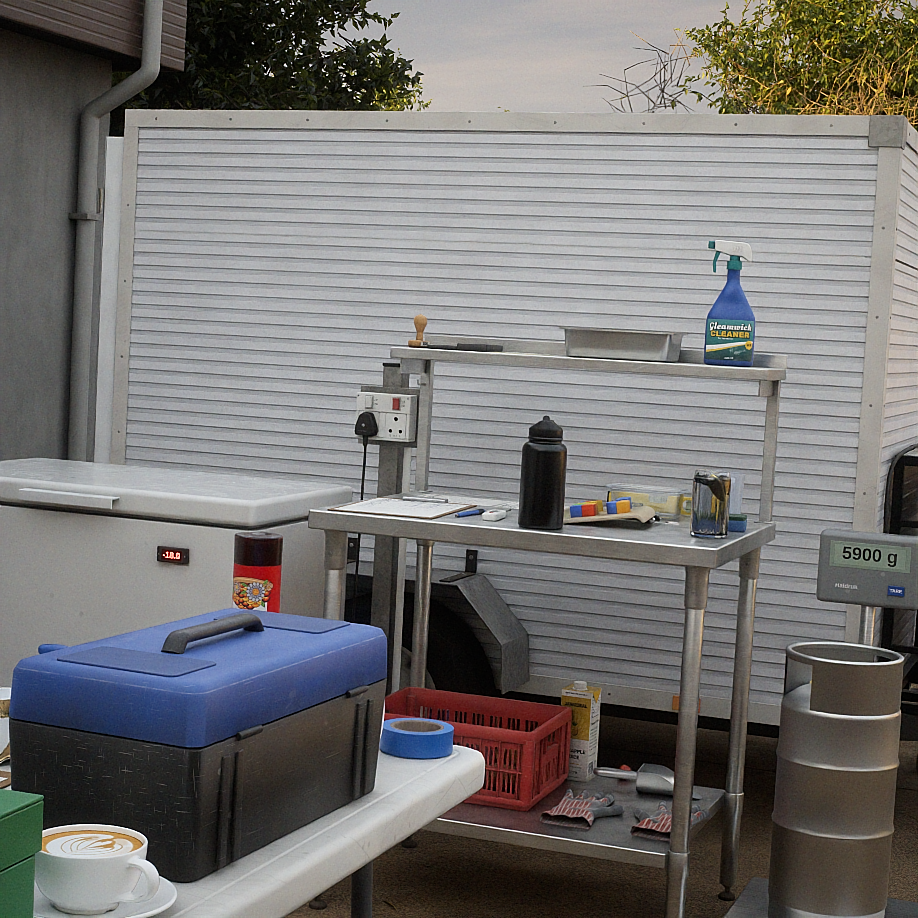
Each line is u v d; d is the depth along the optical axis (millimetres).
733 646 4361
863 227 4199
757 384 4308
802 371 4268
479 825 3591
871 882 3460
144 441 4926
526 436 4525
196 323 4852
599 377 4448
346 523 3641
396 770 2004
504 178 4512
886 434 4349
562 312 4476
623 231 4408
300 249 4727
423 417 4175
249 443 4811
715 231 4325
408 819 1882
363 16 10217
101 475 4163
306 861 1657
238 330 4804
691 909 3874
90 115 7249
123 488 3896
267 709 1657
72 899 1434
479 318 4555
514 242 4511
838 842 3436
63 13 6654
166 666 1612
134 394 4931
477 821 3614
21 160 6950
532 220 4492
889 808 3479
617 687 4466
